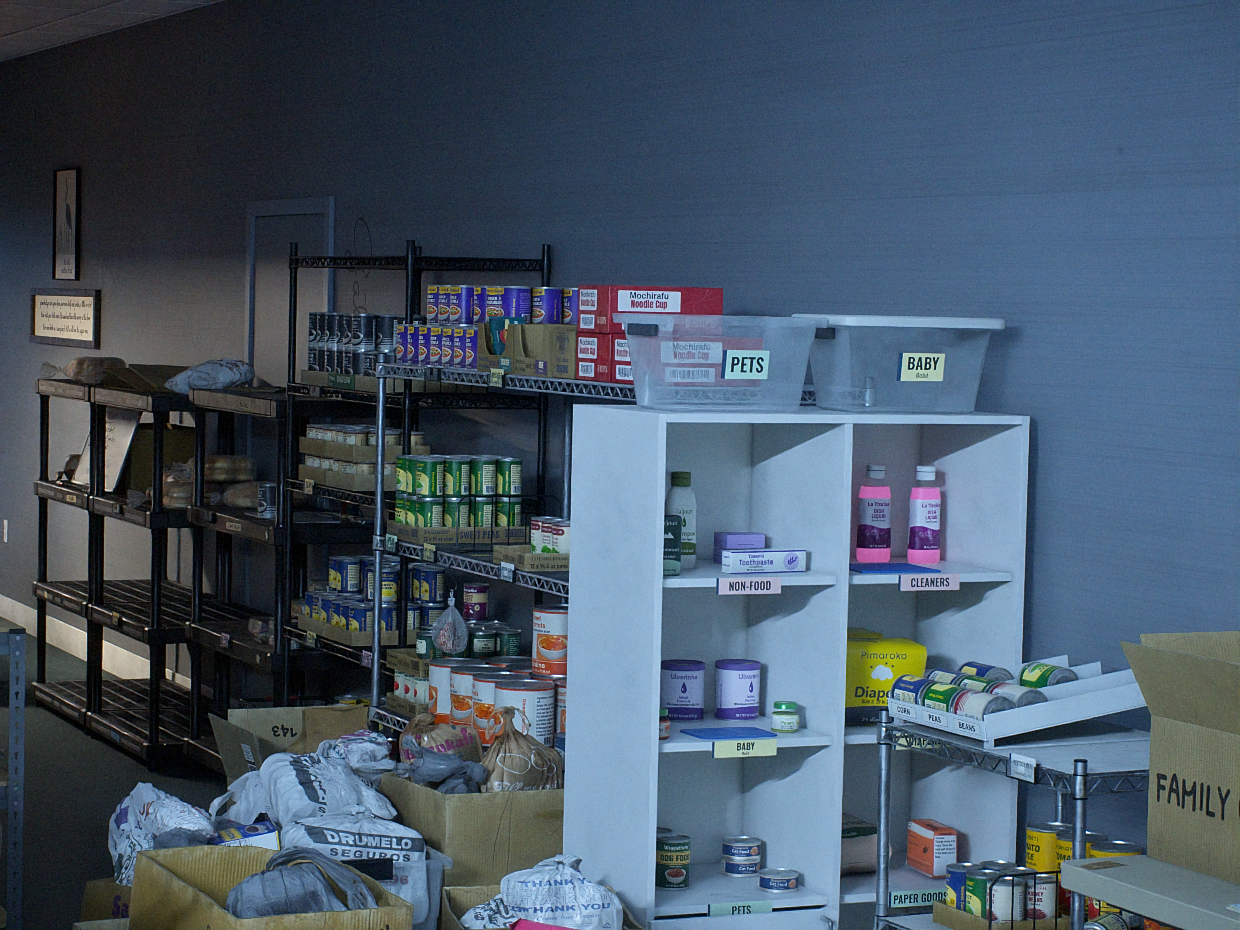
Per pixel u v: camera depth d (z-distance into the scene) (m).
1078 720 5.883
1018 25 6.594
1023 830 6.582
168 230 12.778
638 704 6.203
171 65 12.732
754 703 6.552
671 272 8.220
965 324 6.432
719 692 6.554
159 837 6.101
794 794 6.501
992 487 6.577
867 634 6.670
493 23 9.404
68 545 14.373
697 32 8.068
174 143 12.692
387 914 5.309
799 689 6.479
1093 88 6.325
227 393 10.373
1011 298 6.623
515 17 9.239
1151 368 6.133
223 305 12.050
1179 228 6.042
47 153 14.743
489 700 7.872
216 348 12.139
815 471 6.410
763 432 6.632
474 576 9.560
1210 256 5.946
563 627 7.925
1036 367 6.530
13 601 15.376
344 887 5.389
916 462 6.860
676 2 8.188
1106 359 6.282
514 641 8.458
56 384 12.091
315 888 5.361
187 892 5.322
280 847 6.423
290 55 11.259
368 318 9.284
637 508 6.205
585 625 6.450
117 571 13.551
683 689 6.500
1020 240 6.589
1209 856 5.206
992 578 6.484
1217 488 5.926
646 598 6.166
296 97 11.195
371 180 10.440
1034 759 5.607
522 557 7.570
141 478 11.845
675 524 6.233
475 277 9.547
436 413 9.867
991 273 6.699
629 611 6.243
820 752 6.392
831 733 6.347
